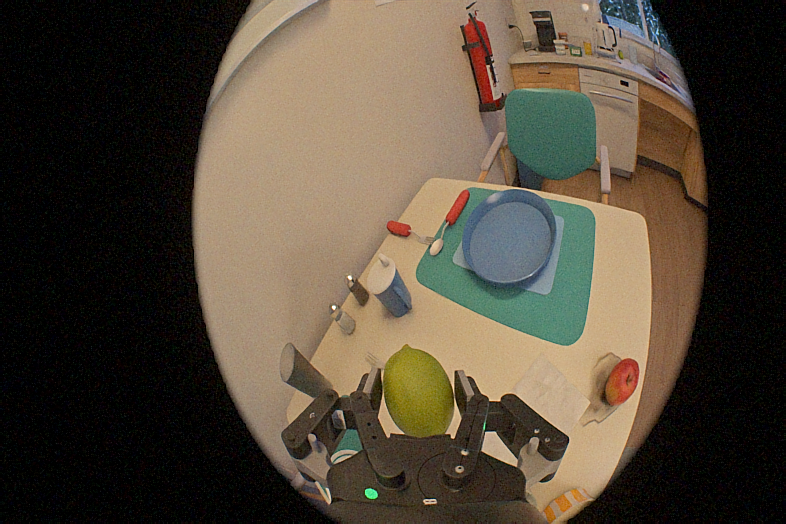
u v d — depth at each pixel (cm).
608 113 109.4
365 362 39.1
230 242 22.2
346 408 7.8
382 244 63.9
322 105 43.3
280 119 33.1
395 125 66.3
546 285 36.4
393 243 62.2
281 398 31.1
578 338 27.3
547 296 35.2
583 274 34.1
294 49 30.5
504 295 39.3
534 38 156.7
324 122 45.0
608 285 29.8
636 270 27.2
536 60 124.9
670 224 75.6
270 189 33.8
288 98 33.7
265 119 28.9
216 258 16.6
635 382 12.2
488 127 121.3
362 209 60.2
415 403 10.7
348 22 42.2
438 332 39.4
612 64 83.2
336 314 41.4
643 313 21.2
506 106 83.5
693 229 48.4
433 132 82.5
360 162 57.4
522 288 38.4
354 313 49.5
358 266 60.7
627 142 107.3
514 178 168.6
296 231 41.9
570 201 47.0
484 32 82.4
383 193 66.3
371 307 49.1
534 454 5.4
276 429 23.5
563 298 33.4
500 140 91.5
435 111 81.7
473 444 5.9
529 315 34.5
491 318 37.3
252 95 22.9
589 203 43.8
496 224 50.6
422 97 74.5
